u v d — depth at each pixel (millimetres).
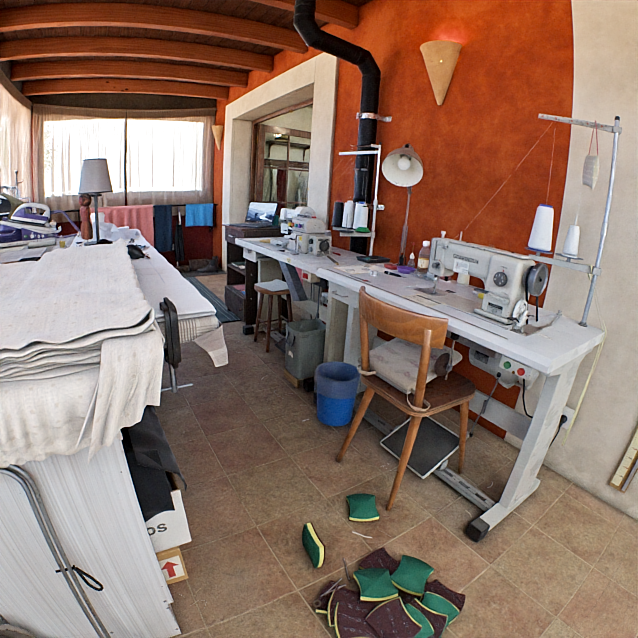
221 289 4255
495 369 1417
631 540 1081
